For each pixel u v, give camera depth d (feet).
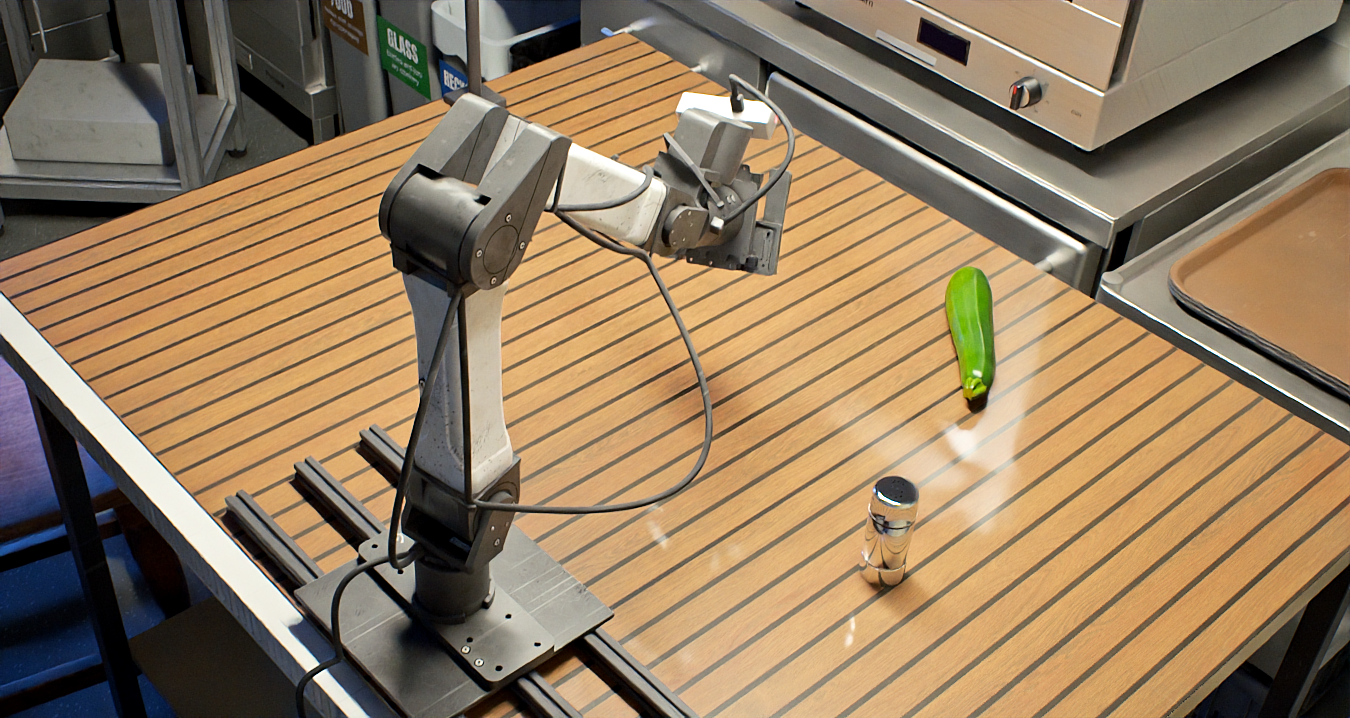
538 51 9.254
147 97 10.609
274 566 4.606
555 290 5.733
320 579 4.460
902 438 5.195
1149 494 5.045
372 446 4.948
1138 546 4.858
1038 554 4.809
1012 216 6.530
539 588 4.476
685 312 5.670
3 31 11.370
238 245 5.848
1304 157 6.892
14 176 10.409
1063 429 5.274
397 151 6.417
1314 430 5.338
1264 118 6.823
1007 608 4.628
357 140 6.467
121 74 10.830
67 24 11.702
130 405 5.123
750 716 4.270
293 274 5.725
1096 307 5.826
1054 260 6.450
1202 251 6.218
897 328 5.662
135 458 4.944
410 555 4.137
